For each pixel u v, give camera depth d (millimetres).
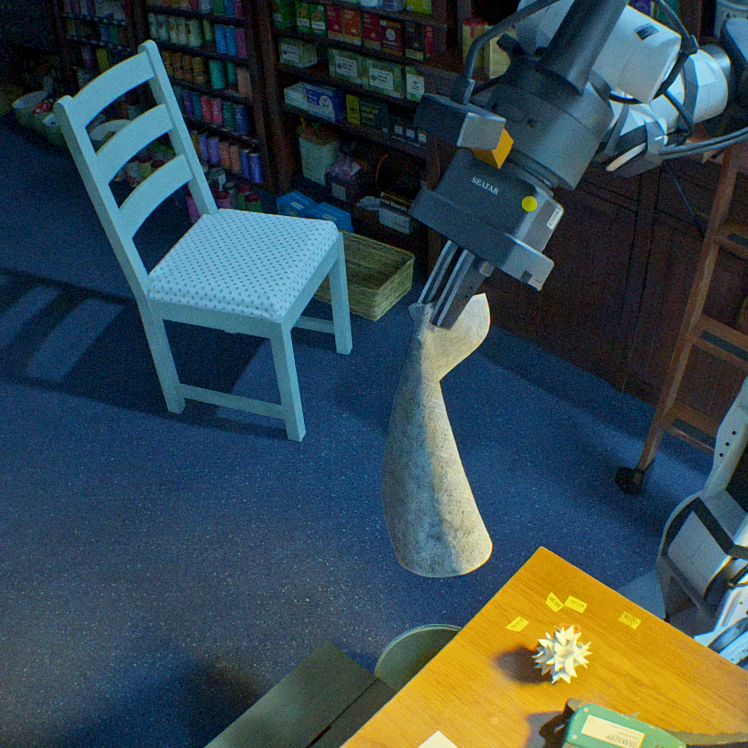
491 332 2631
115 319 2799
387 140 2753
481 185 574
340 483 2194
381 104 2735
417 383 620
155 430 2378
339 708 1189
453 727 861
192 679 1763
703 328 1751
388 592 1929
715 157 1489
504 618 967
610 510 2068
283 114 3129
